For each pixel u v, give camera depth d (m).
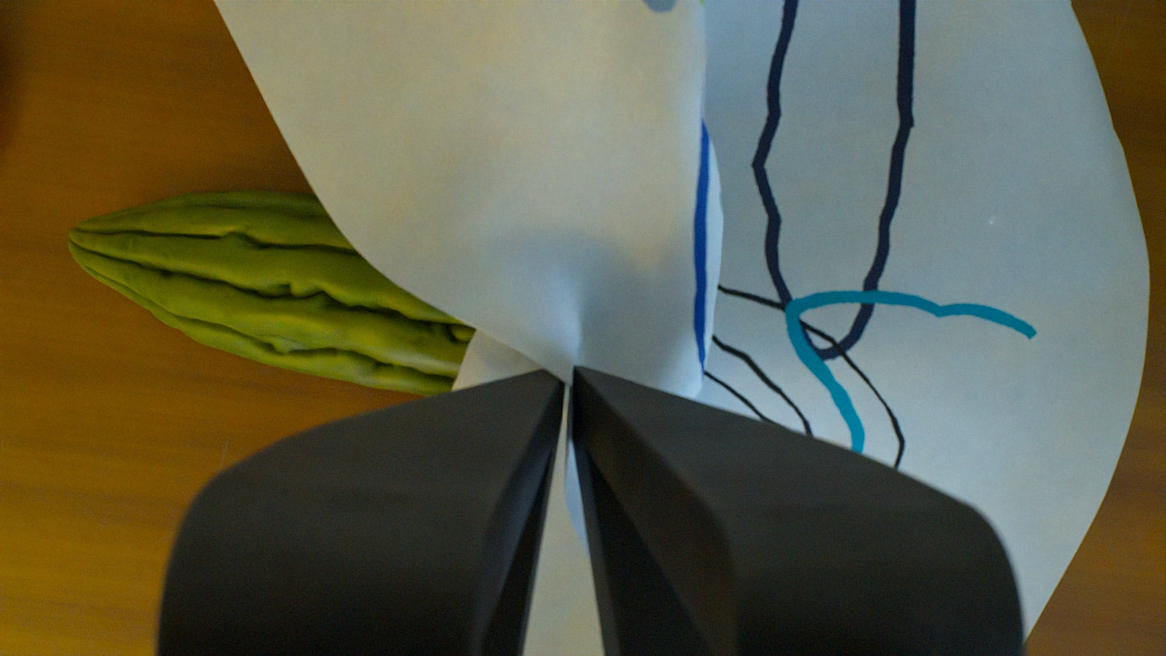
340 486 0.052
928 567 0.050
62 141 0.161
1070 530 0.157
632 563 0.094
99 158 0.161
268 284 0.133
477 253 0.117
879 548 0.051
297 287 0.131
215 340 0.142
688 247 0.113
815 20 0.135
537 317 0.116
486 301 0.113
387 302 0.130
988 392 0.139
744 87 0.137
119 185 0.162
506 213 0.119
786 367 0.133
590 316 0.126
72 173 0.162
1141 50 0.165
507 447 0.067
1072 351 0.142
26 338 0.166
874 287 0.134
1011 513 0.153
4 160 0.161
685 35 0.100
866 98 0.136
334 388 0.169
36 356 0.166
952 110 0.135
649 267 0.118
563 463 0.135
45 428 0.168
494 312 0.112
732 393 0.134
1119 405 0.148
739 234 0.134
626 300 0.123
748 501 0.055
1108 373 0.146
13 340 0.166
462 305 0.111
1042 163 0.138
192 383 0.168
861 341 0.134
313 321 0.131
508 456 0.064
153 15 0.158
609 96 0.107
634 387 0.103
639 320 0.122
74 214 0.163
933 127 0.135
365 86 0.122
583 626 0.142
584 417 0.110
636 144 0.109
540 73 0.111
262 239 0.134
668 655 0.084
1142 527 0.179
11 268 0.164
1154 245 0.171
